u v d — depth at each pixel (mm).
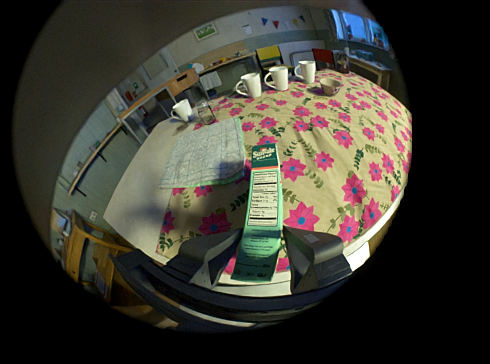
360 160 89
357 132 123
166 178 308
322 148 171
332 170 128
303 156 188
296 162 188
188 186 259
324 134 189
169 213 218
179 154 374
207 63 2063
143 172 397
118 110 1552
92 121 1142
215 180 237
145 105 2953
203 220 182
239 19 1440
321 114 232
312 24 1014
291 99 351
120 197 327
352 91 196
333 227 61
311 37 1250
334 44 829
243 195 194
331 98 247
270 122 314
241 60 2022
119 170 1345
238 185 215
